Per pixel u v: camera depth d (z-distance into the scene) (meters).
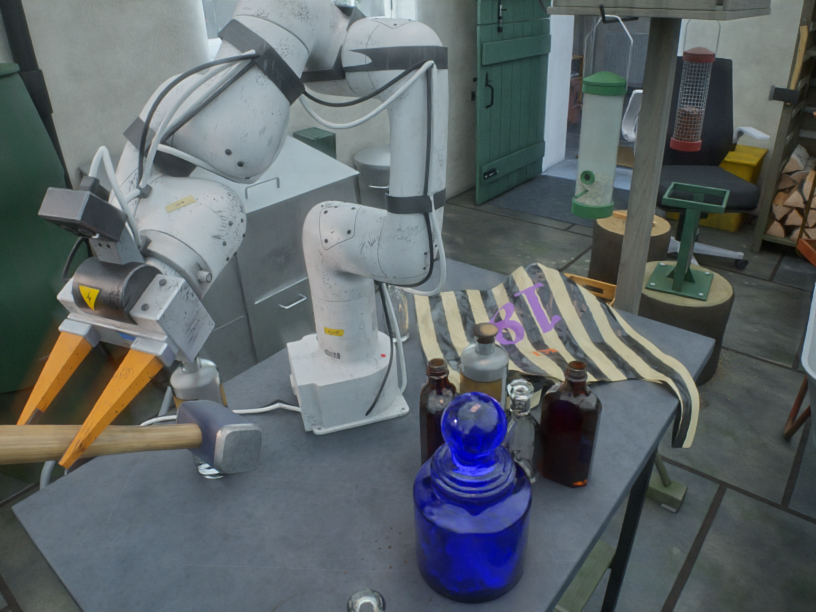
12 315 1.449
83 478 0.681
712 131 2.751
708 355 0.881
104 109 1.997
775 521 1.469
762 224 2.874
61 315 1.570
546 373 0.796
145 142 0.490
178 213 0.482
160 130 0.470
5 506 1.600
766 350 2.170
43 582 1.378
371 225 0.626
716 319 1.867
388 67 0.535
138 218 0.491
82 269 0.433
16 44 1.656
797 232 2.800
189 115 0.485
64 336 0.453
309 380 0.721
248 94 0.496
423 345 0.915
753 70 3.120
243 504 0.643
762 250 2.978
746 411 1.867
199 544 0.595
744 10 0.954
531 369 0.822
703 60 1.316
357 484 0.666
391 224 0.593
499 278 1.116
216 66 0.502
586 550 0.578
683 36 3.285
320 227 0.657
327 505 0.640
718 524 1.476
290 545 0.593
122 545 0.593
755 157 3.032
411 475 0.676
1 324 1.442
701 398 1.922
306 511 0.633
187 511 0.635
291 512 0.632
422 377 0.845
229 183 2.028
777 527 1.451
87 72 1.913
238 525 0.617
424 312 0.998
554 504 0.629
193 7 2.138
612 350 0.881
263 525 0.617
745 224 3.303
